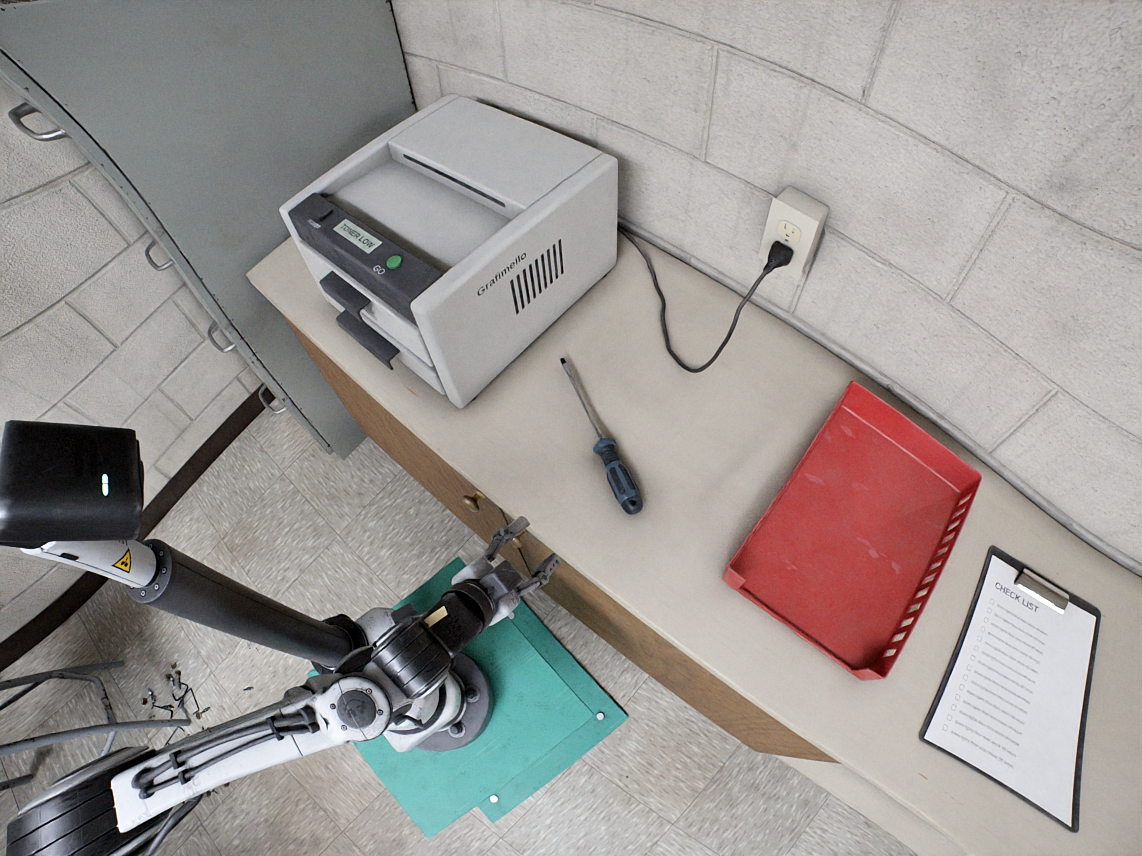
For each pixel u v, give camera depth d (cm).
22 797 125.1
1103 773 57.8
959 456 80.6
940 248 62.3
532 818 124.5
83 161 93.6
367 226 74.0
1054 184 46.0
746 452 82.5
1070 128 42.3
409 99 113.4
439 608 43.3
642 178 91.6
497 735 81.1
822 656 68.4
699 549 76.1
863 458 80.8
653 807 125.0
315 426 153.5
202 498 167.6
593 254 89.9
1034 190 47.8
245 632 46.6
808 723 64.3
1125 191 42.8
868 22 47.6
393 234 76.4
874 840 115.5
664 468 81.7
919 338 75.2
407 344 79.1
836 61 53.7
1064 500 71.2
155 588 35.0
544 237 76.5
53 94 62.9
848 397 83.0
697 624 71.5
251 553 158.9
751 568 74.2
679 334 92.4
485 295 73.9
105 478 25.3
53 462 23.6
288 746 34.0
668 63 69.9
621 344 91.8
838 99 57.7
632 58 73.0
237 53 76.5
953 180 54.3
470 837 121.8
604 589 75.2
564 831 122.6
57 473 23.4
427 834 73.1
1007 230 53.2
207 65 74.0
